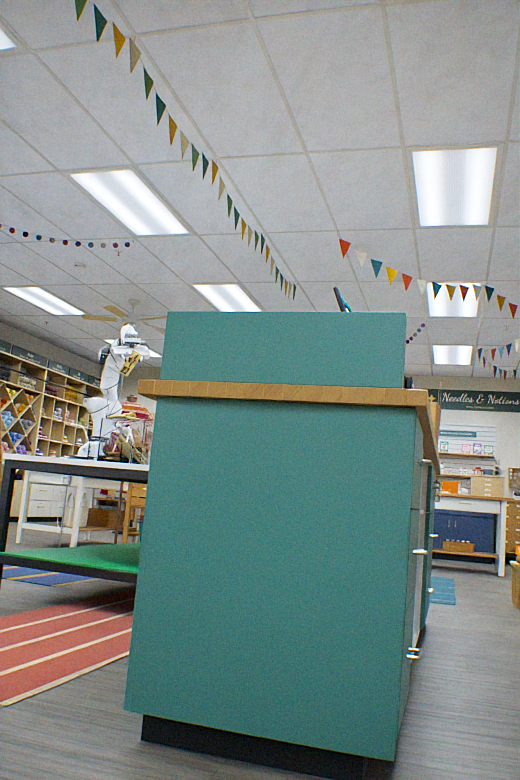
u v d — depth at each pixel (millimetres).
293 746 1533
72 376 10674
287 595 1570
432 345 8654
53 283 7434
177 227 5554
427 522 3047
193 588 1637
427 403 1569
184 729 1611
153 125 4020
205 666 1593
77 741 1584
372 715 1468
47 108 3917
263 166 4413
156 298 7680
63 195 5117
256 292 7137
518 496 9686
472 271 5949
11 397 9311
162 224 5517
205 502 1669
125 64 3444
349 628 1517
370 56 3217
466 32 2981
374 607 1510
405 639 1577
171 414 1739
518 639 3499
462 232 5151
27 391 9790
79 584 4141
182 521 1677
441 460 10262
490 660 2922
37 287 7623
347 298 7060
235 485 1655
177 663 1613
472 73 3265
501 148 3901
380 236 5380
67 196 5130
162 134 4116
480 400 10267
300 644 1541
